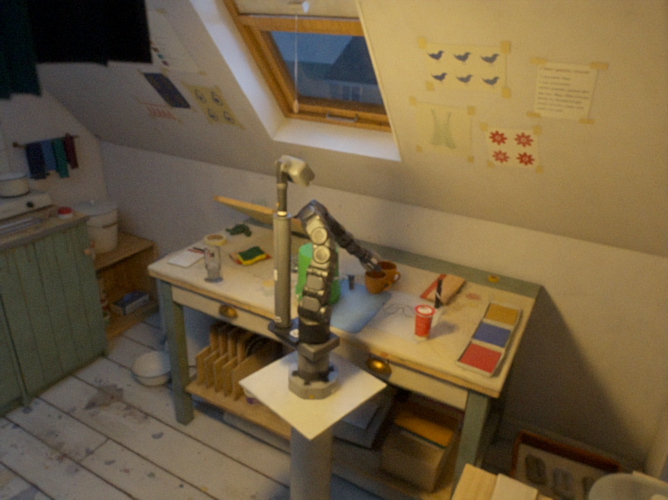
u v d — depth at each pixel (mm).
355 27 1710
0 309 2347
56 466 2266
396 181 2216
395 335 1755
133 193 3283
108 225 3011
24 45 392
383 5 1420
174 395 2466
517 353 2343
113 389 2740
